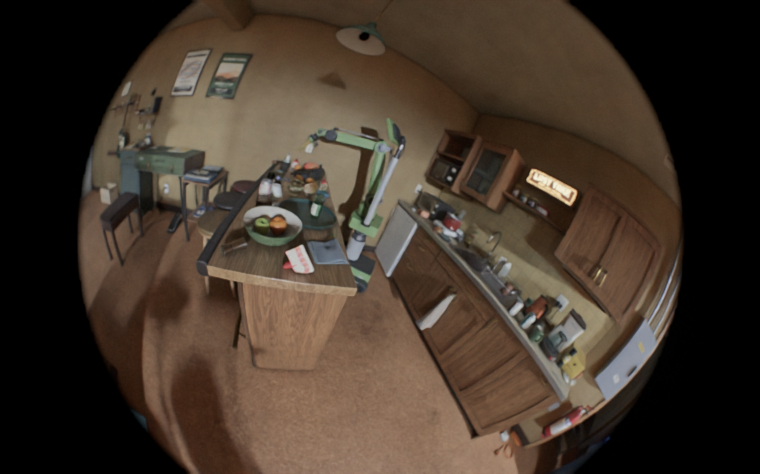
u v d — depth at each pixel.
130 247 0.628
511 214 1.632
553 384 0.524
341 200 2.247
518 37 0.429
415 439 0.781
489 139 1.945
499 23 0.403
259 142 1.536
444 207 2.170
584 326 0.570
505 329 1.000
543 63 0.502
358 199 2.313
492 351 1.032
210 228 0.856
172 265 0.976
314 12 0.742
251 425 0.504
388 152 2.087
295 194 1.137
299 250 0.593
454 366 1.263
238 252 0.543
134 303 0.433
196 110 0.975
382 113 1.795
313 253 0.735
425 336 1.636
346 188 2.182
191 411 0.304
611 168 0.616
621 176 0.522
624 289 0.393
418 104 1.829
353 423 0.807
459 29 0.668
